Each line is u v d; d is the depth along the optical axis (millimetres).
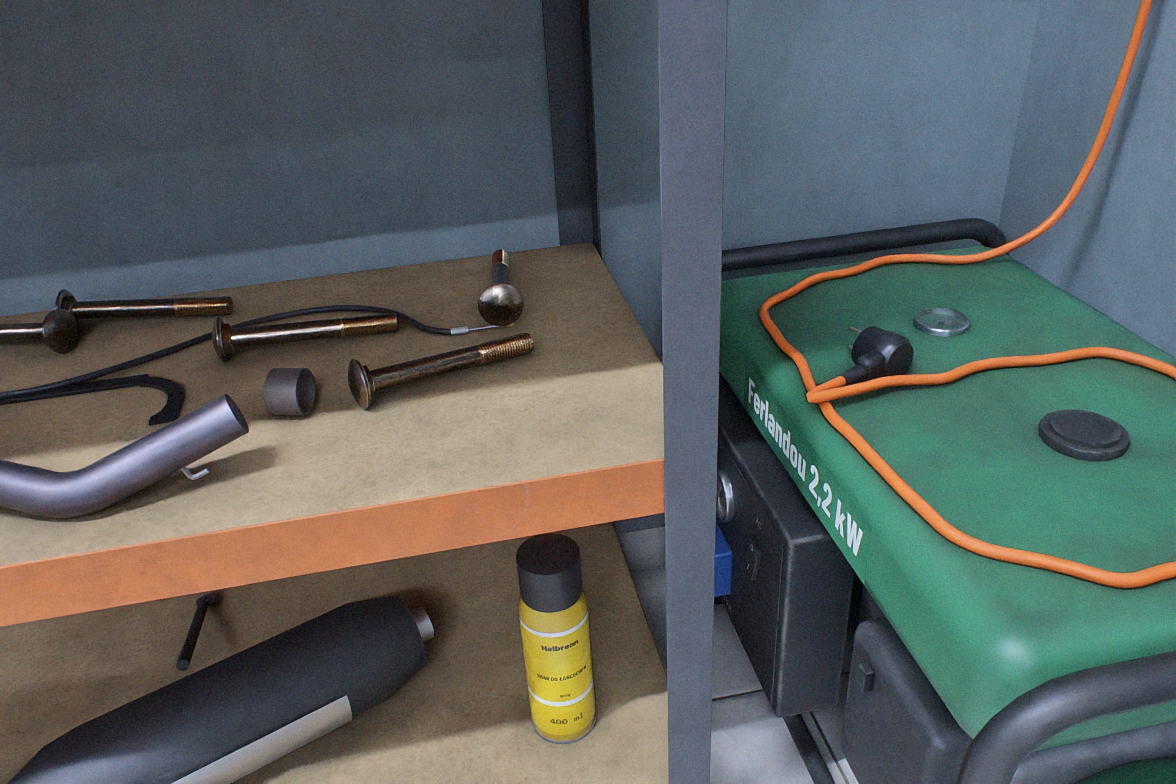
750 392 861
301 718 864
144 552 607
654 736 902
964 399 735
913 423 710
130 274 965
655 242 1065
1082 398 727
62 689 999
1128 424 692
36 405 773
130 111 887
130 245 950
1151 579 542
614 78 962
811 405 751
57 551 602
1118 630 524
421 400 743
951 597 562
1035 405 722
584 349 804
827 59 997
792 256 1007
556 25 905
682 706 788
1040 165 1051
